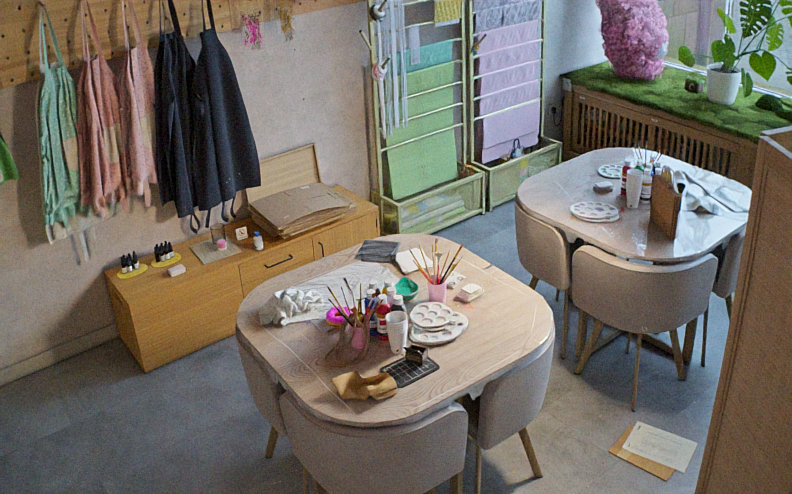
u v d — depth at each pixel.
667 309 3.237
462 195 5.137
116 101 3.690
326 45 4.465
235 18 4.007
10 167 3.489
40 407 3.705
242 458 3.362
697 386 3.611
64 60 3.514
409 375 2.579
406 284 3.051
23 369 3.920
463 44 4.934
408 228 4.988
